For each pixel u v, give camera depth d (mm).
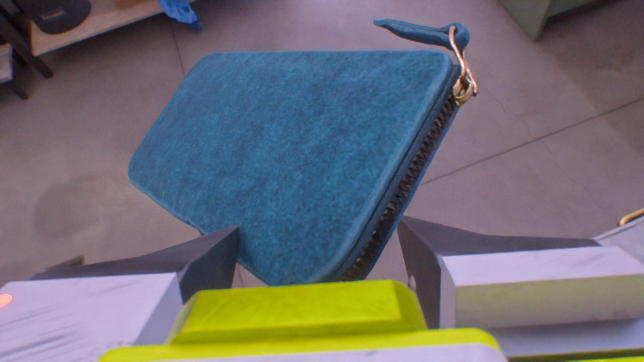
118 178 1737
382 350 53
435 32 155
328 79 170
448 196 1546
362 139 139
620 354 77
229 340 56
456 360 50
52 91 2015
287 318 57
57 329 77
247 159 175
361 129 142
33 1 1818
